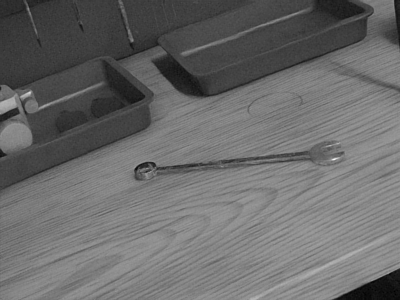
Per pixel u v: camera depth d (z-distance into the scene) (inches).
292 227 28.92
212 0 47.80
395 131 32.99
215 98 39.67
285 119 36.10
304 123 35.37
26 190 36.00
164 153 35.98
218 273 27.62
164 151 36.15
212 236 29.59
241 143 35.13
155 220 31.42
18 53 44.79
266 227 29.29
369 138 32.99
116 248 30.37
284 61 40.27
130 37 44.97
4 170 36.08
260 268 27.32
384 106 35.02
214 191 32.25
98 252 30.42
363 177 30.63
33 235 32.56
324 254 27.17
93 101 42.04
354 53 40.42
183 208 31.69
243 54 43.20
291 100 37.57
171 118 38.88
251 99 38.64
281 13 45.99
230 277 27.28
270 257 27.71
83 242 31.26
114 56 46.92
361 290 62.88
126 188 34.08
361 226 28.03
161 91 41.91
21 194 35.78
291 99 37.66
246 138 35.42
